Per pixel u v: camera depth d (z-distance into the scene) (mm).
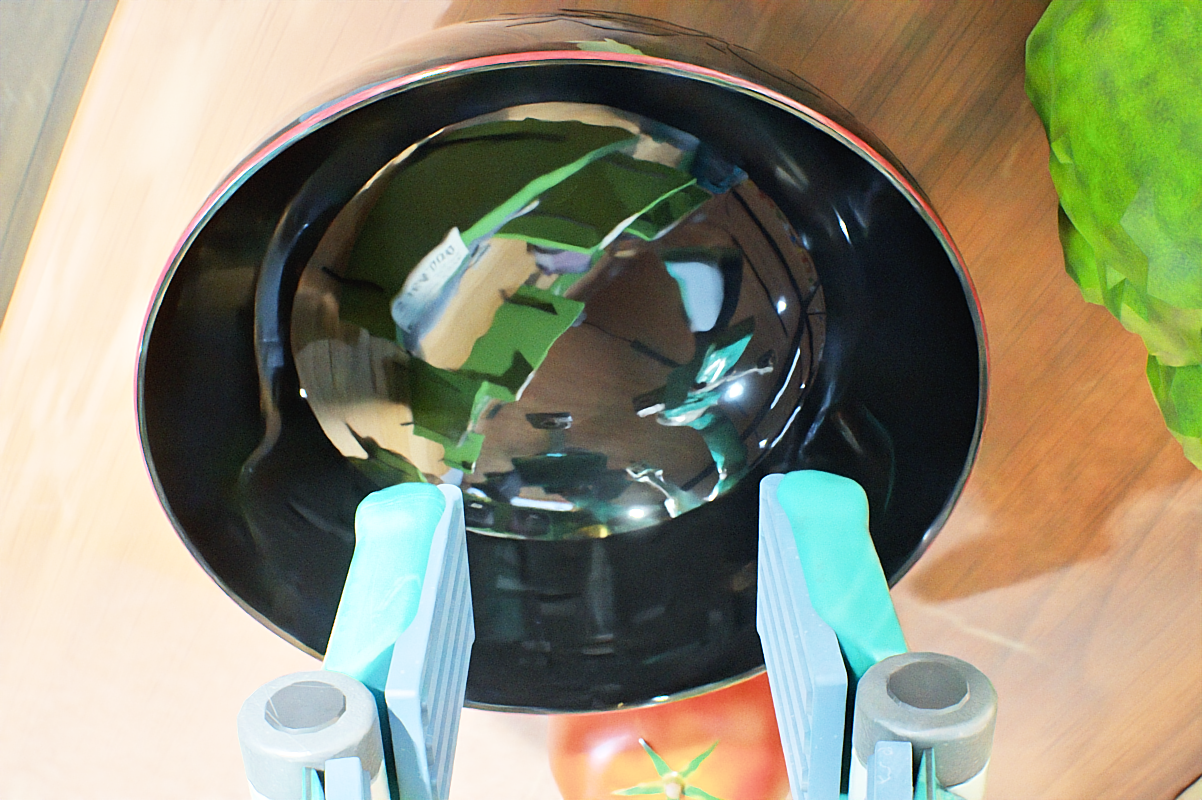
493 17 242
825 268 306
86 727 428
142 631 403
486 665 321
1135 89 218
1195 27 212
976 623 417
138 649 408
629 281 321
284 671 416
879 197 274
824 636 169
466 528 334
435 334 324
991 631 420
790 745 181
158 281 244
